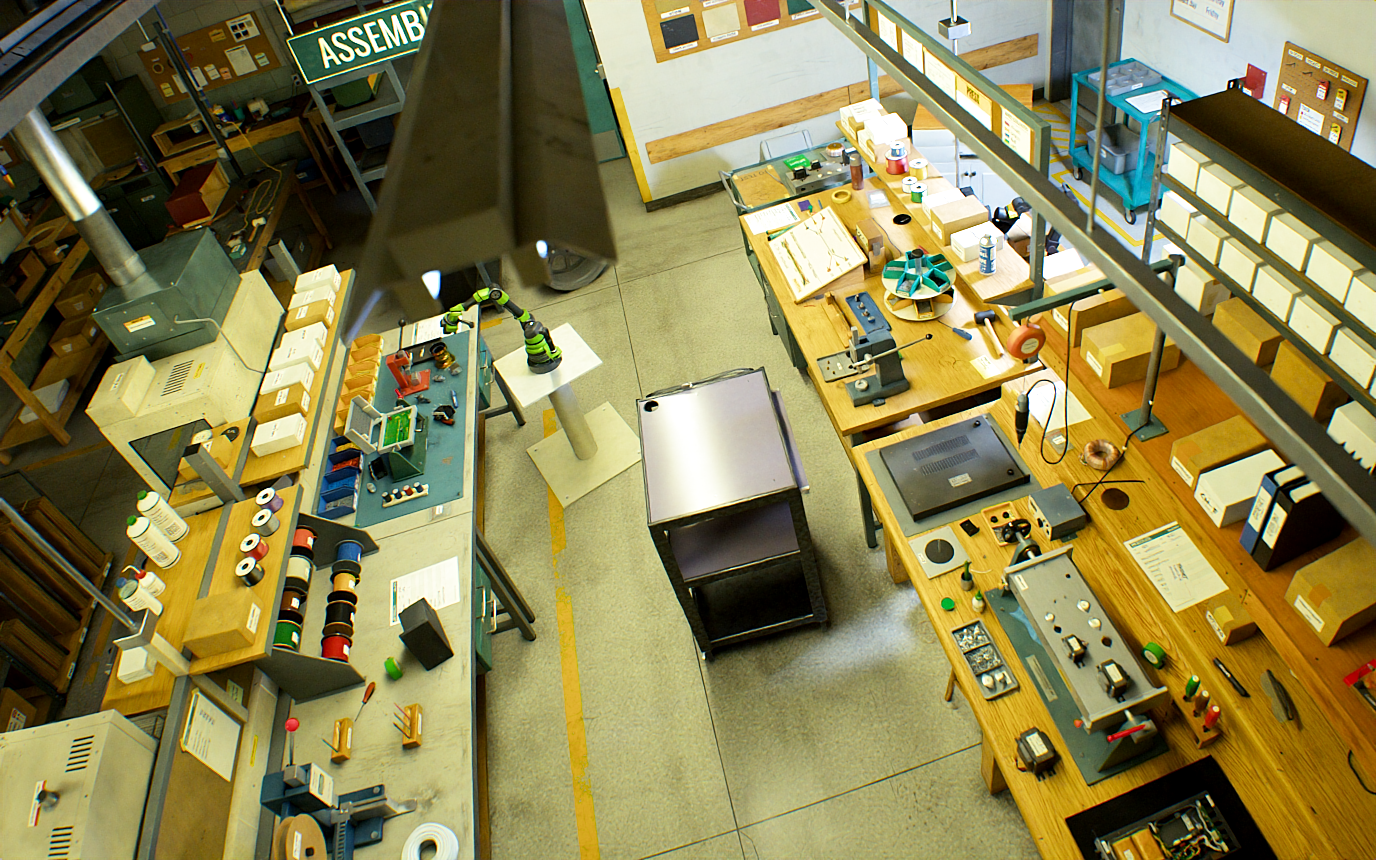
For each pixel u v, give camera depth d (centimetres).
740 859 291.2
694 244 620.2
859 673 340.7
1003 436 311.4
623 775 323.7
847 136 430.9
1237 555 209.8
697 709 340.9
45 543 196.3
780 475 297.1
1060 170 608.3
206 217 606.4
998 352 344.1
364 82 494.8
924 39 346.9
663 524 290.3
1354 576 184.8
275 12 759.8
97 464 543.3
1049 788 213.2
